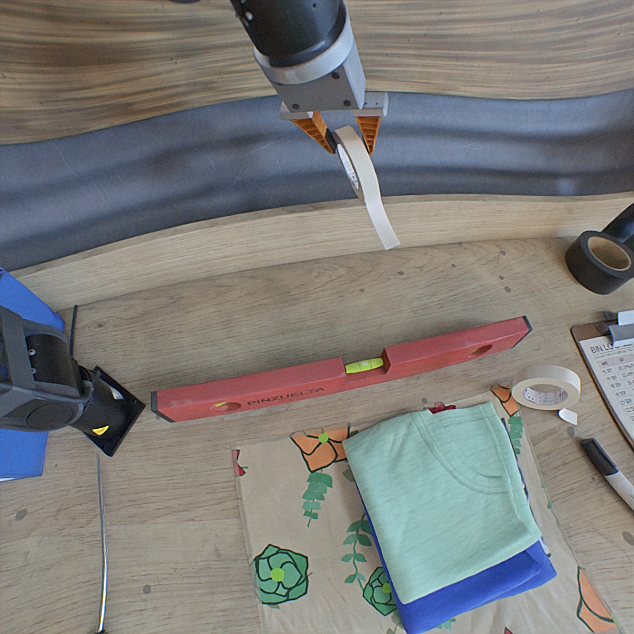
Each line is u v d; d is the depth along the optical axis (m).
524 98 0.326
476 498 0.279
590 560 0.263
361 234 0.433
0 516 0.282
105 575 0.250
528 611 0.243
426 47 0.267
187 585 0.258
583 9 0.268
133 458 0.322
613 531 0.275
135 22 0.215
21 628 0.241
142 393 0.361
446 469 0.296
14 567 0.261
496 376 0.372
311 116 0.247
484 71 0.294
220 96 0.283
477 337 0.341
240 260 0.431
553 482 0.302
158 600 0.249
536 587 0.252
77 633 0.238
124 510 0.292
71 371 0.249
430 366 0.361
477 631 0.237
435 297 0.430
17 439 0.282
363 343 0.396
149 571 0.262
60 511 0.285
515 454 0.317
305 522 0.295
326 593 0.257
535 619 0.241
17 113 0.248
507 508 0.270
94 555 0.266
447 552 0.253
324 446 0.335
